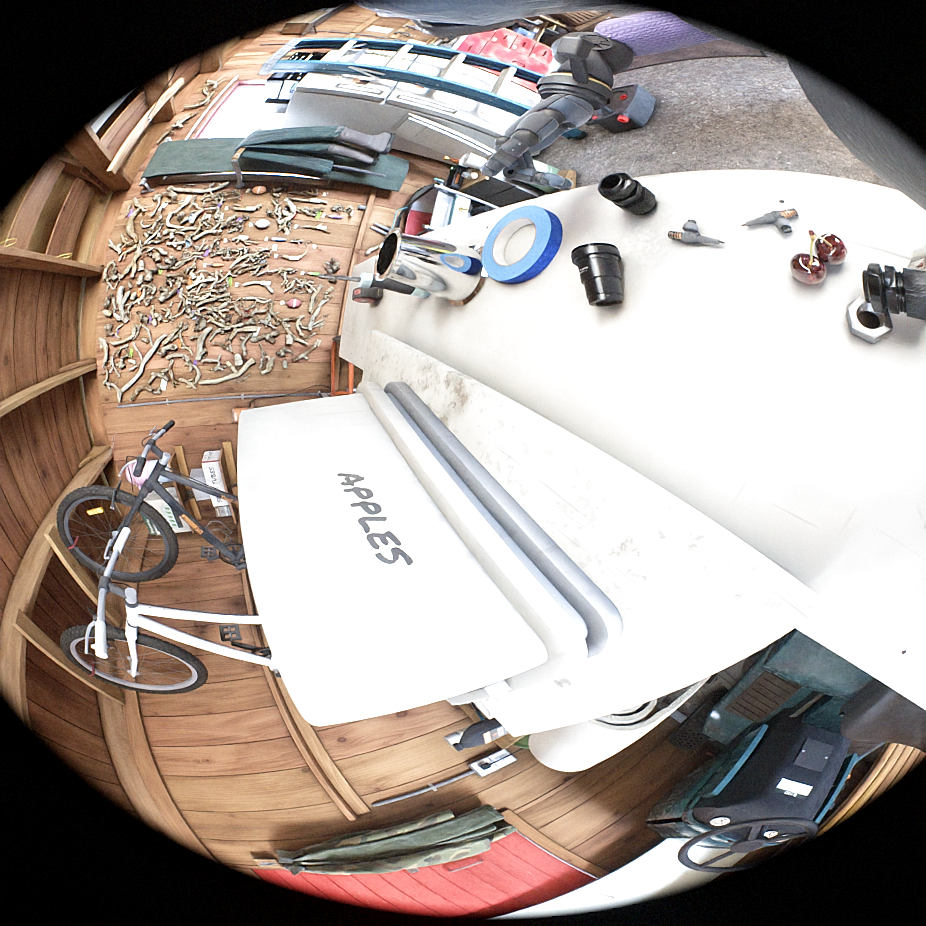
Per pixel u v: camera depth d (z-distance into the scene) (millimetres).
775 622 138
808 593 130
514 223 326
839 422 143
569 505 275
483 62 536
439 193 1286
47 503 703
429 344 548
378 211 1683
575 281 296
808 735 325
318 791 518
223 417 1869
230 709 788
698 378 223
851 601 126
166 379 1480
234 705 821
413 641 196
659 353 245
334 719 136
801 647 378
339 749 787
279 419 375
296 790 484
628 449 283
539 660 208
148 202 726
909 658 63
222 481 1862
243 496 263
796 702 499
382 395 445
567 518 278
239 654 806
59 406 863
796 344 157
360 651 179
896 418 108
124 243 812
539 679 221
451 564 262
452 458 373
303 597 202
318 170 1049
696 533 188
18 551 372
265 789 424
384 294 711
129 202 622
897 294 67
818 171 368
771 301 162
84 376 1102
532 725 352
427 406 453
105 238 701
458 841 339
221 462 1800
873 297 82
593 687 261
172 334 1361
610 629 225
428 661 185
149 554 1493
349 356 985
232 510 1963
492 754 887
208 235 1170
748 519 201
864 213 69
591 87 94
